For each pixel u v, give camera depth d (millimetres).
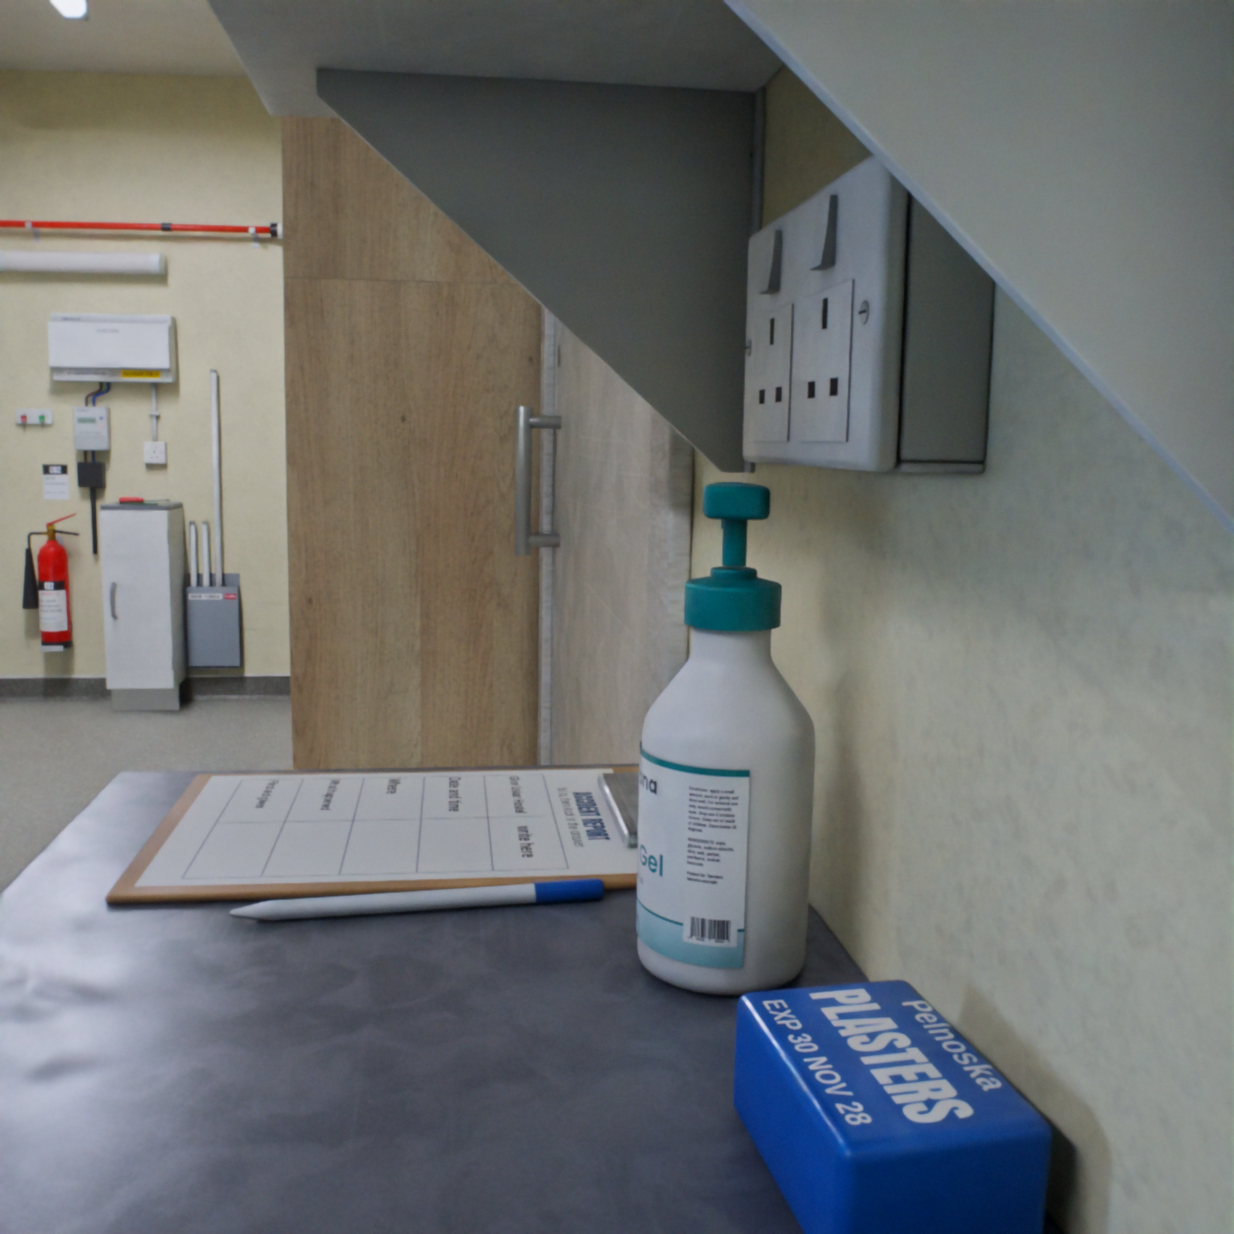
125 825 556
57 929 436
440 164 539
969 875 332
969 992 332
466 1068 346
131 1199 281
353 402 1716
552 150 545
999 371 313
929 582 361
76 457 4698
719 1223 278
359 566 1751
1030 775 297
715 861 385
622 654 1018
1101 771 264
